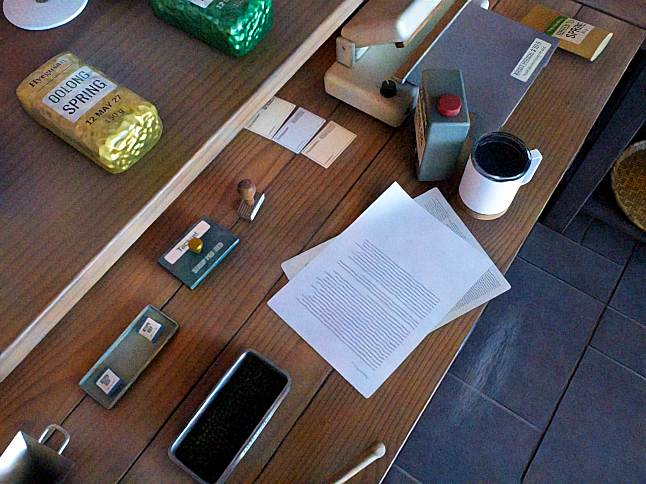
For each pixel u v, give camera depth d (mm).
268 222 937
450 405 1579
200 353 834
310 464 761
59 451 707
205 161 475
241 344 840
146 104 433
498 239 917
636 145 1766
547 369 1623
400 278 884
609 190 1727
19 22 528
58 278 408
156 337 840
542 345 1656
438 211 941
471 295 870
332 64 1101
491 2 1178
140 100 435
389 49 1038
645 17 1152
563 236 1828
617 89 1915
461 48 1028
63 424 789
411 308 860
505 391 1595
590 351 1646
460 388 1601
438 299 867
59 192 443
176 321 858
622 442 1528
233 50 493
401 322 850
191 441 763
